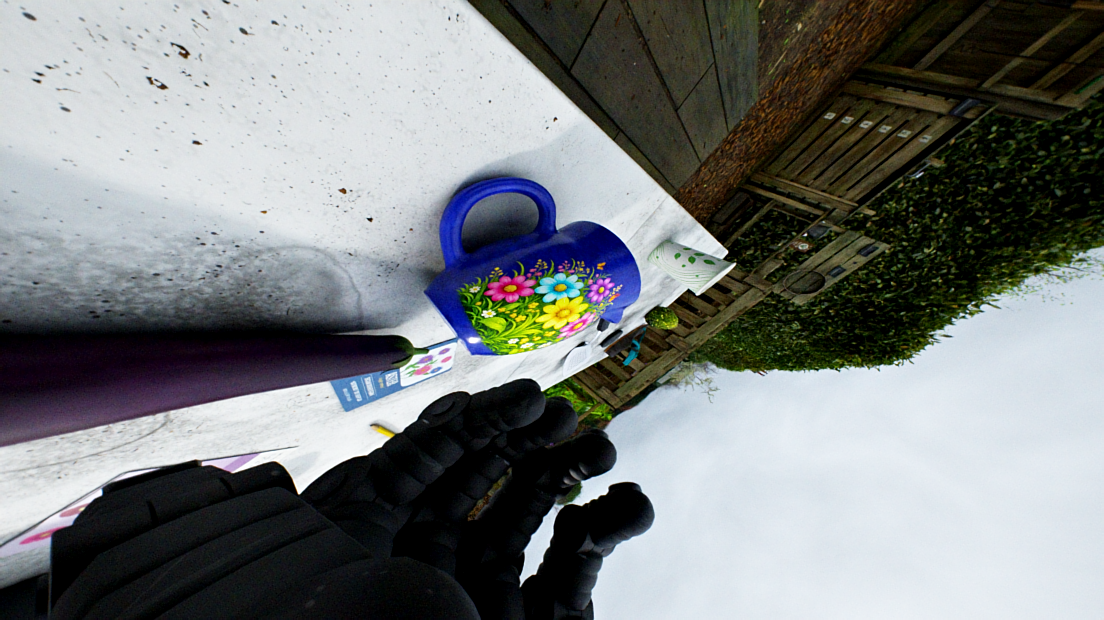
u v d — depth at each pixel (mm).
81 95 69
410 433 52
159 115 78
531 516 61
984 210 3014
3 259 81
